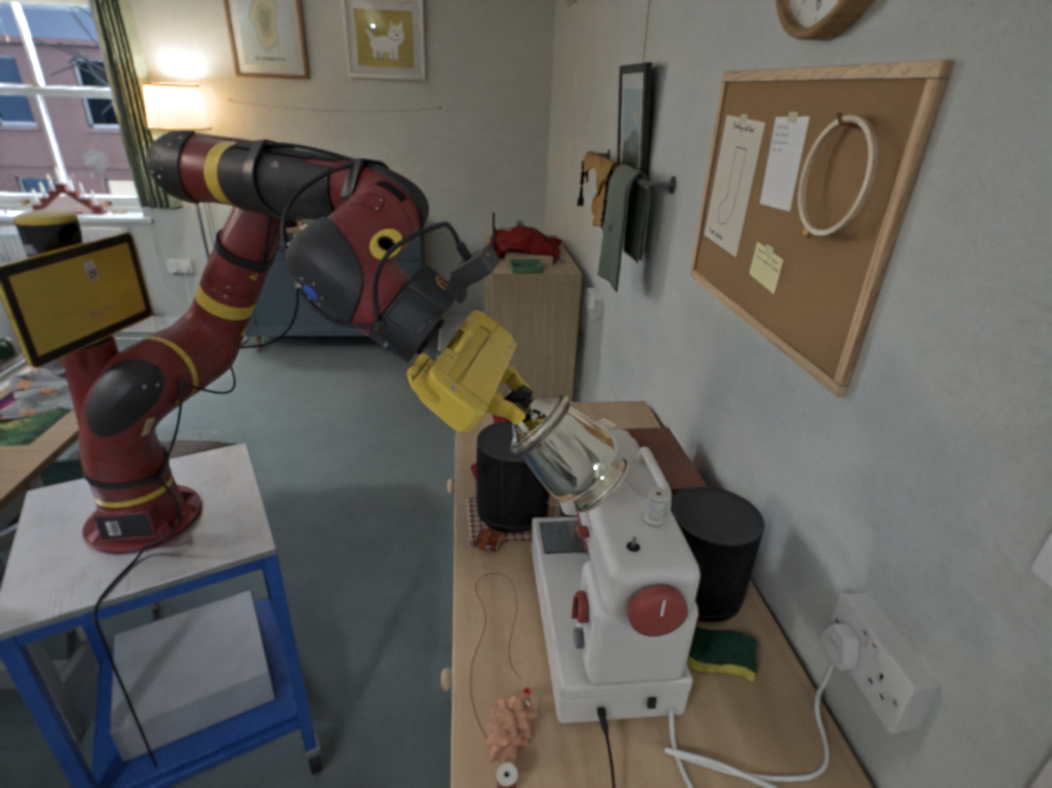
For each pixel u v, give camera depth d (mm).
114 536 1124
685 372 1439
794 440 967
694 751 799
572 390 2710
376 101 3449
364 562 2109
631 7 1849
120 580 1053
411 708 1621
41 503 1232
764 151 1035
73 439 1443
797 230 936
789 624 989
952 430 653
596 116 2345
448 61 3391
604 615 729
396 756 1504
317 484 2506
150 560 1099
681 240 1453
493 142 3613
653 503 764
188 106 3108
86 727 1542
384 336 647
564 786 752
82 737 1518
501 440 1159
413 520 2321
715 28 1245
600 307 2289
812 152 855
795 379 962
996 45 594
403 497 2448
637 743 806
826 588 886
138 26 3174
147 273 3770
